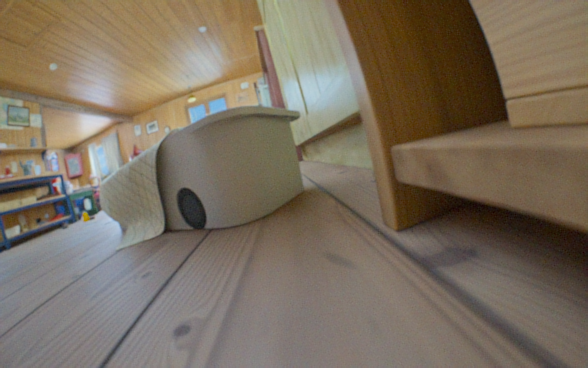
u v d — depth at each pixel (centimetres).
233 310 8.5
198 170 21.6
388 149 11.4
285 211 23.7
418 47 10.8
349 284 8.7
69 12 101.0
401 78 11.0
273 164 25.6
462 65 11.2
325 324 6.7
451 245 8.8
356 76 11.6
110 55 211.3
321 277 9.8
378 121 11.1
